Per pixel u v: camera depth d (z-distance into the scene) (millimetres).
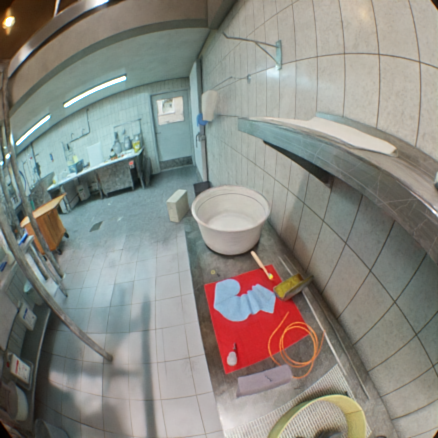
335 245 465
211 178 2618
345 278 423
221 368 390
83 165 3371
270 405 289
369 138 229
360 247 359
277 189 798
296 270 653
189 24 1038
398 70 112
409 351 132
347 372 294
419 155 137
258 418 262
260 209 870
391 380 155
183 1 801
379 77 174
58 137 2843
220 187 954
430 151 105
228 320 515
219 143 1769
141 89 3317
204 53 1693
